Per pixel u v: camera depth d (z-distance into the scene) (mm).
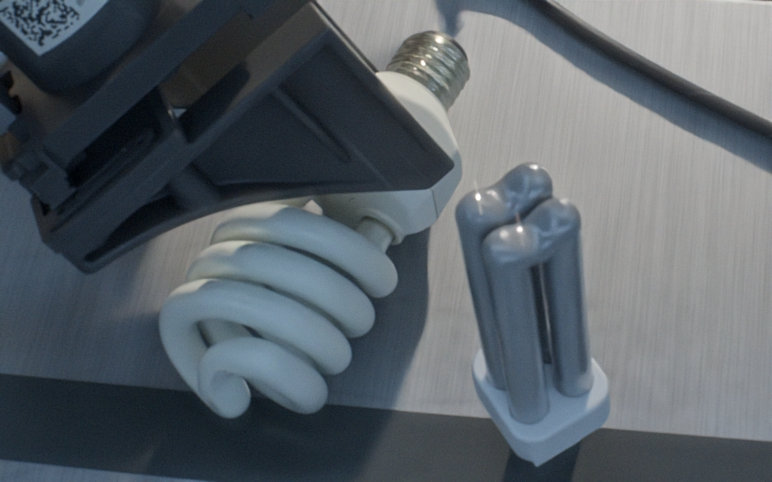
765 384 532
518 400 468
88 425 538
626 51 601
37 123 479
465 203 412
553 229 408
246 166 498
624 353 542
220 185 496
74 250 467
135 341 554
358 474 523
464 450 526
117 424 537
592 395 484
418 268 564
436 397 537
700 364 538
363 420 533
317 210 579
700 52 607
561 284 428
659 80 596
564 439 486
